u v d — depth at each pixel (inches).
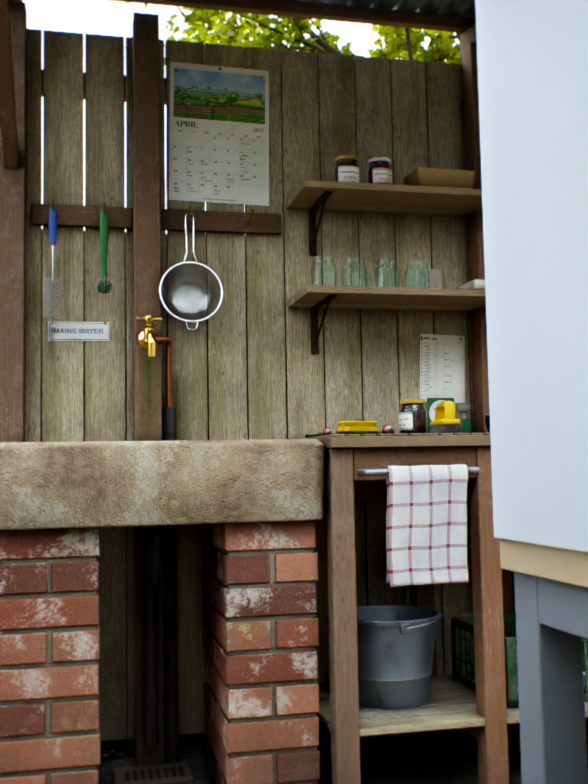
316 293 100.30
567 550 32.75
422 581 83.07
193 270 106.89
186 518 81.98
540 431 34.15
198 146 108.16
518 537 35.78
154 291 102.73
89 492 80.25
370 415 110.18
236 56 110.16
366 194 104.44
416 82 114.99
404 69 114.77
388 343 111.41
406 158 113.86
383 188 103.15
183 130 107.92
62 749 79.23
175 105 107.95
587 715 88.59
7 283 99.33
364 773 95.41
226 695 83.55
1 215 99.77
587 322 31.10
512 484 36.26
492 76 38.01
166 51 108.30
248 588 83.92
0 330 98.77
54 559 80.62
